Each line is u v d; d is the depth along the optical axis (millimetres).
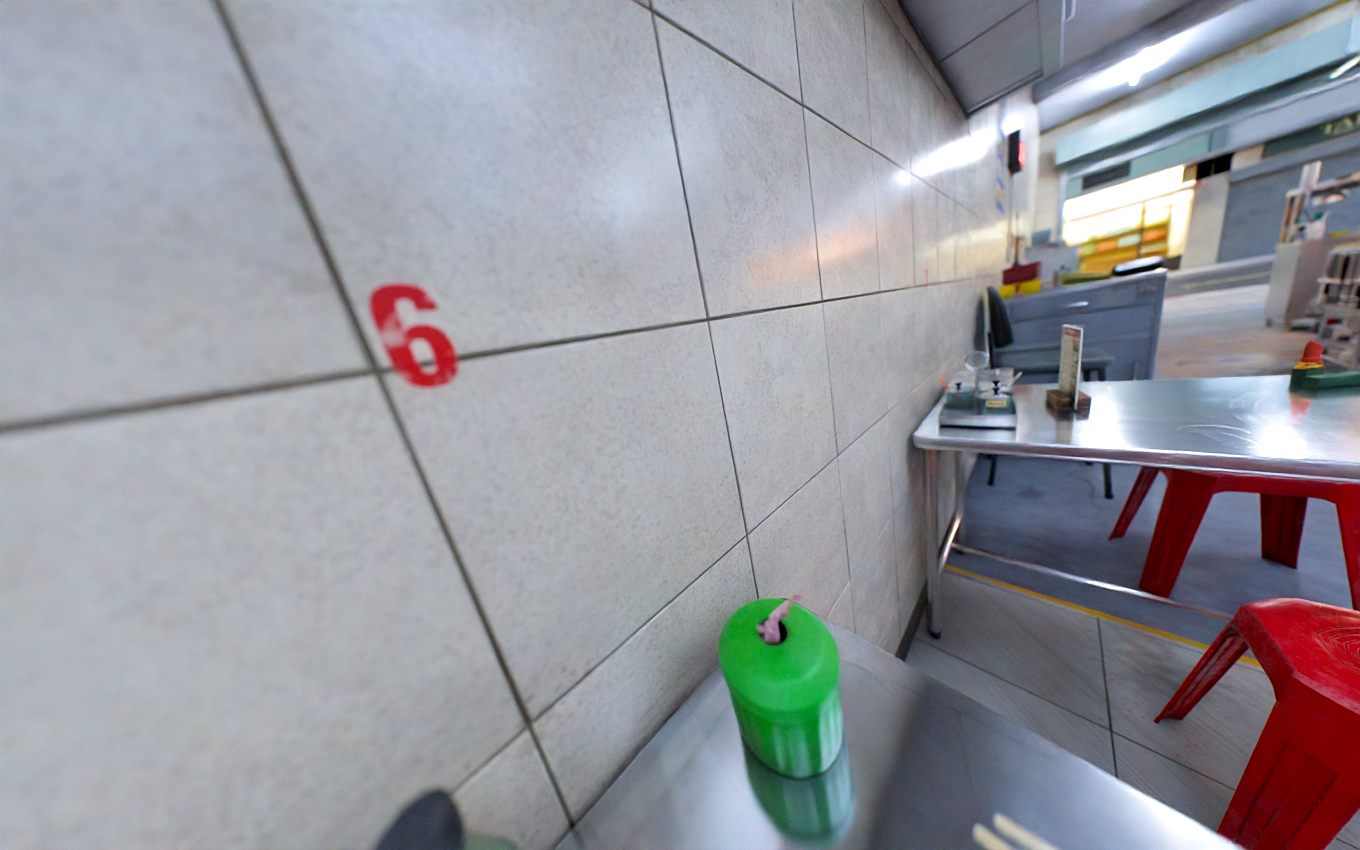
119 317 138
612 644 305
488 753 239
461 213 215
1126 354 1671
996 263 2154
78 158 131
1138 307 1601
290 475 171
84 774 136
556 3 249
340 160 178
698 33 345
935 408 1063
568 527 272
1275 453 525
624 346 301
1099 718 788
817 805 255
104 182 134
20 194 124
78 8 129
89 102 132
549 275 254
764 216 436
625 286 299
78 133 130
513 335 239
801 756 263
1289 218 3143
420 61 198
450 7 207
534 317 248
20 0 122
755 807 261
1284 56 3621
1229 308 4463
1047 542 1325
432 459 210
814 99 510
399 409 199
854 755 279
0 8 120
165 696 149
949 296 1227
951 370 1310
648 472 325
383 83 188
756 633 298
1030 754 257
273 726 170
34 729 129
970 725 281
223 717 159
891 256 778
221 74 152
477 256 222
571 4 257
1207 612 785
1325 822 461
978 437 800
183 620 151
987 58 996
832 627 397
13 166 123
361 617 191
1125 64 3801
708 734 316
